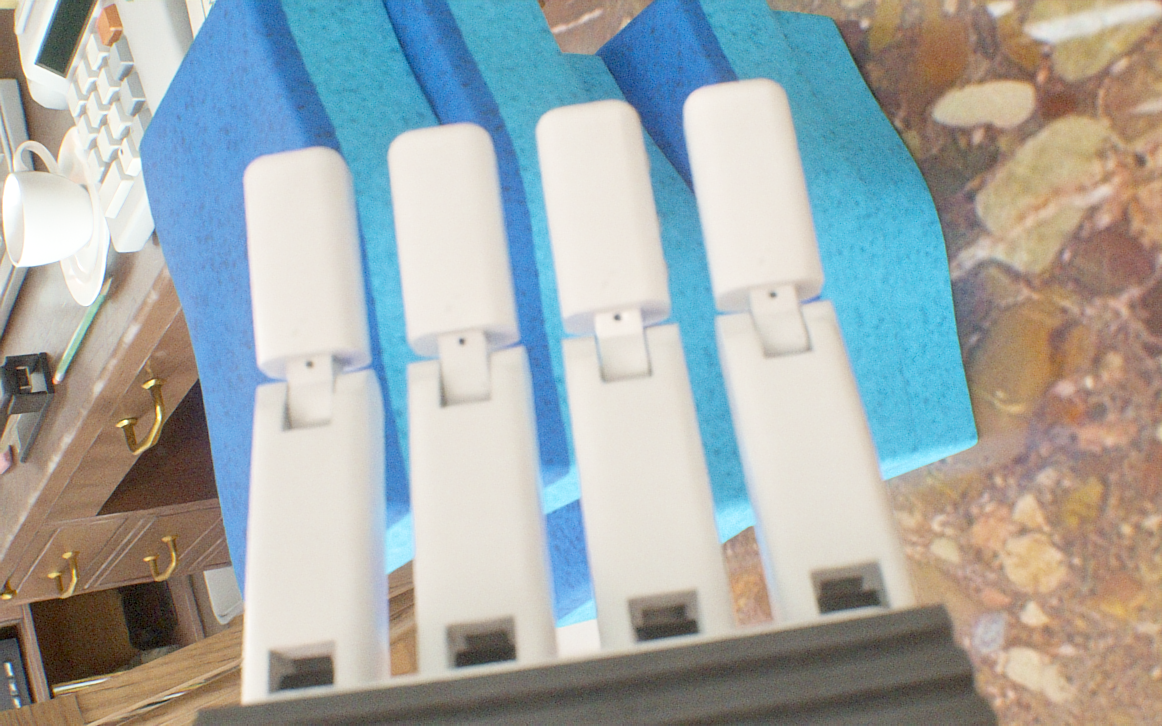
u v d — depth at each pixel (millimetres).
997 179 261
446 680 125
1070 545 256
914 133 277
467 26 227
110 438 1152
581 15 362
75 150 895
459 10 228
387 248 205
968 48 263
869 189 262
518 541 151
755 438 158
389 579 975
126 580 1711
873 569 147
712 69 248
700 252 244
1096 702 254
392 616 1138
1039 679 264
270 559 153
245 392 231
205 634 2800
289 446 163
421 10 225
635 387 163
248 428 232
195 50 236
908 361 261
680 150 255
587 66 265
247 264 225
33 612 2969
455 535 153
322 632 146
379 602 155
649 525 151
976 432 270
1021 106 255
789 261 170
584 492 156
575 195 173
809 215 173
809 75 273
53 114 973
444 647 144
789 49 264
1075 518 255
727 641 125
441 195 174
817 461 154
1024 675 267
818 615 142
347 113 211
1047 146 251
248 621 149
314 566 152
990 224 264
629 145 175
